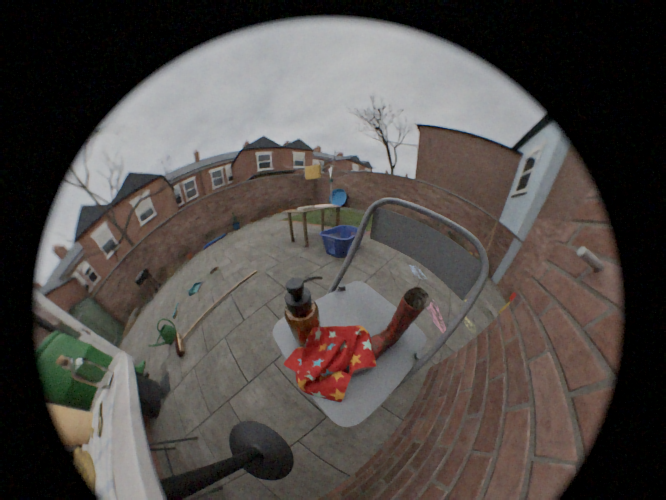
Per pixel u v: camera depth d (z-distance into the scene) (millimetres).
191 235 2131
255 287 1189
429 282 1263
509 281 1041
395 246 352
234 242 2280
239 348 796
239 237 2490
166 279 1929
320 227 2291
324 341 330
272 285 1194
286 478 274
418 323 916
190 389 511
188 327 876
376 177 2713
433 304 1045
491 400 95
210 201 1947
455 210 1738
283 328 380
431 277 1333
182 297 1201
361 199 3797
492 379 134
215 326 901
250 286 1204
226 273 1421
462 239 2012
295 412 571
